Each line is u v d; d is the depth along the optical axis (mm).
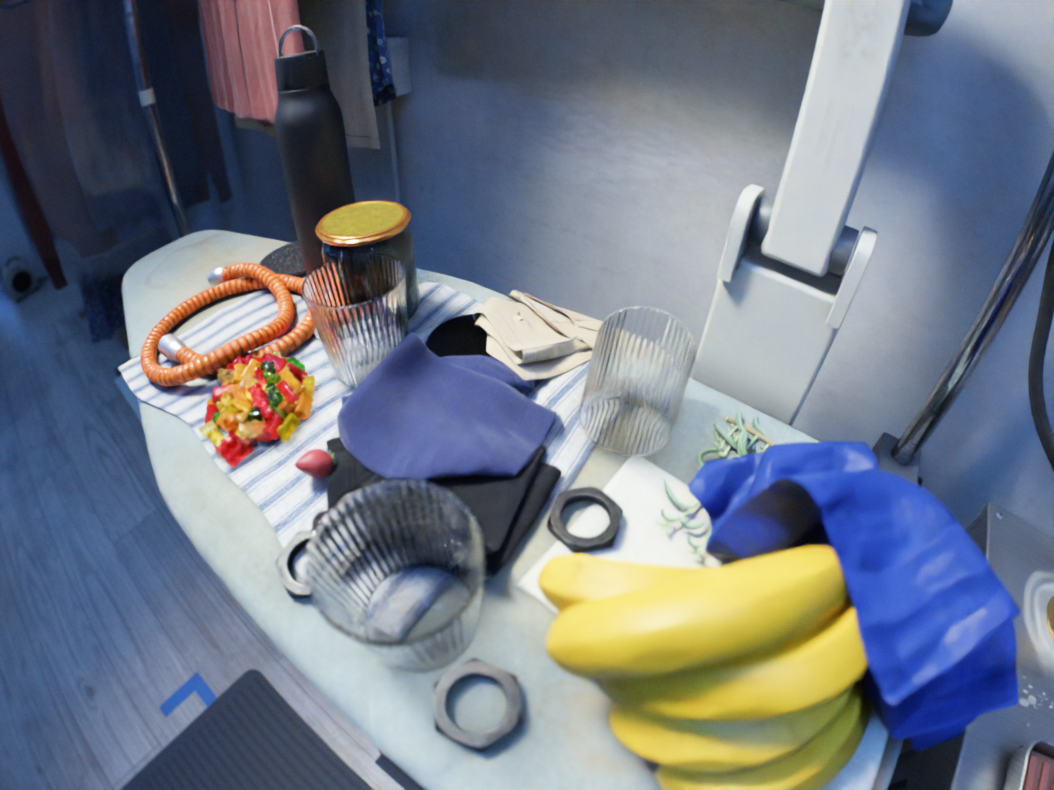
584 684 271
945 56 302
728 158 486
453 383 412
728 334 440
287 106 409
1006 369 409
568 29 496
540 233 696
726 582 183
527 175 651
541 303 538
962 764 225
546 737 248
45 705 835
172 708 927
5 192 1944
